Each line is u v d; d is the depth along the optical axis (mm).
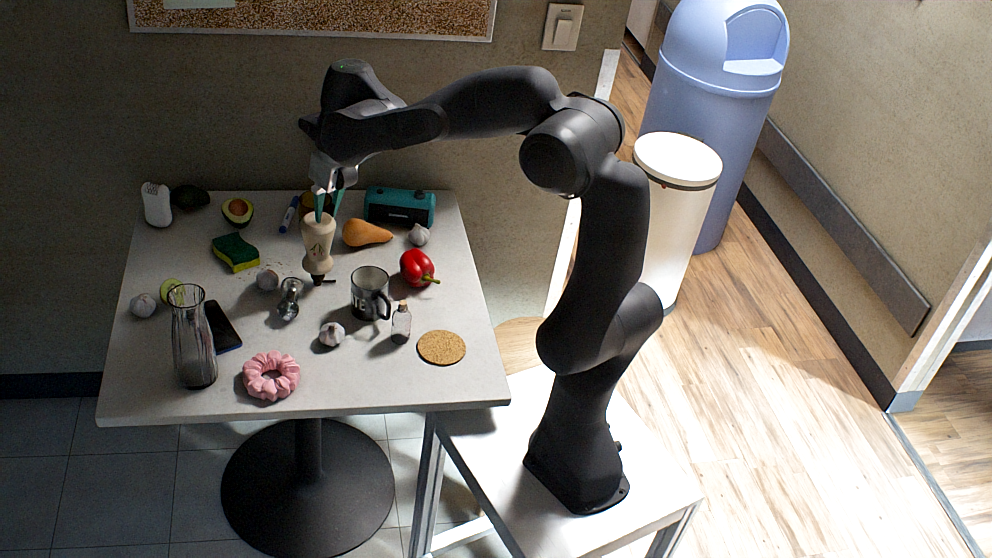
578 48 1958
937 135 2490
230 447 2301
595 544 1441
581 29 1927
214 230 1883
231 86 1848
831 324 3046
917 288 2597
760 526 2321
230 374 1551
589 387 1427
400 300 1781
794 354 2933
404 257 1799
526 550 1415
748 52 2896
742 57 2901
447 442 1612
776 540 2288
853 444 2619
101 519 2059
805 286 3208
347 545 2101
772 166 3428
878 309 2789
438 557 2120
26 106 1773
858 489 2470
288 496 2179
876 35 2752
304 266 1729
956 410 2805
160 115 1857
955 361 3019
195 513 2118
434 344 1681
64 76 1749
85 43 1713
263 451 2291
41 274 2067
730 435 2587
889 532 2351
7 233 1969
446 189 2148
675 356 2845
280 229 1901
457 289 1835
